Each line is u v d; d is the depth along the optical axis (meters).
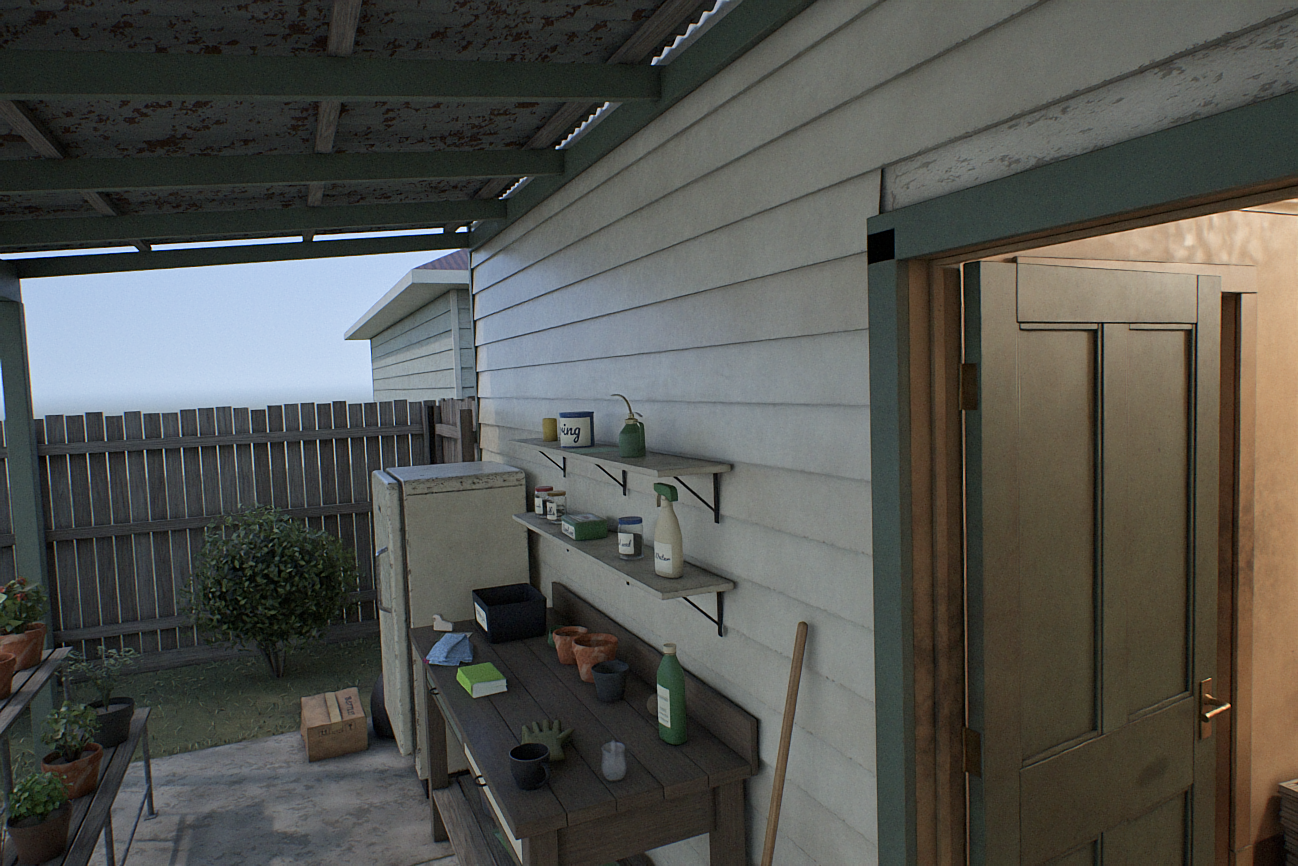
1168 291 1.834
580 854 1.924
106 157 2.600
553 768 2.038
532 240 3.594
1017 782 1.623
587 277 2.974
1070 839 1.723
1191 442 1.917
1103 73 1.102
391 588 3.496
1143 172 1.051
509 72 2.089
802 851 1.914
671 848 2.592
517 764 1.920
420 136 2.795
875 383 1.550
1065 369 1.670
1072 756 1.715
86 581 5.256
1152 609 1.873
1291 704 2.857
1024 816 1.639
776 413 1.902
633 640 2.698
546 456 3.296
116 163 2.462
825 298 1.699
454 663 2.825
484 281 4.436
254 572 5.237
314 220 3.474
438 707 2.973
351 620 5.938
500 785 1.968
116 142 2.477
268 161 2.631
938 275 1.508
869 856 1.681
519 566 3.708
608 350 2.823
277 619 5.062
